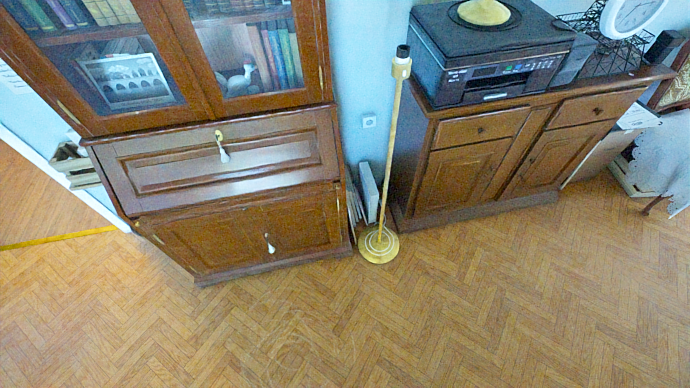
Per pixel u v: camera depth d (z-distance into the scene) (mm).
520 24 1015
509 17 1048
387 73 1403
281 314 1581
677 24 1550
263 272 1723
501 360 1433
